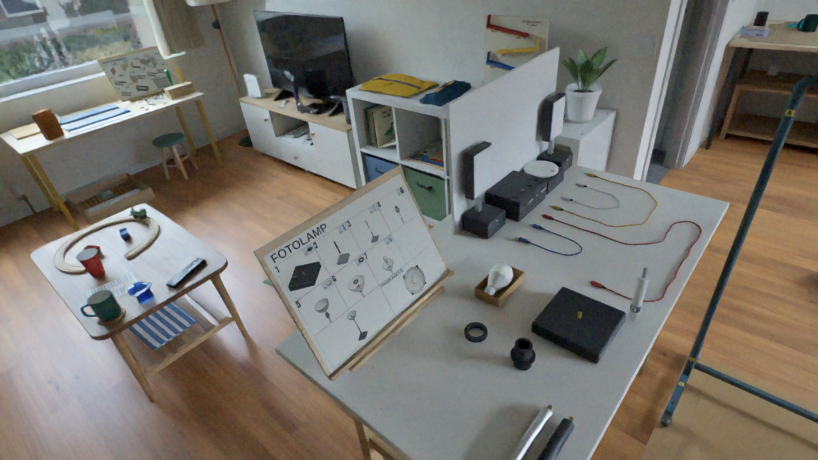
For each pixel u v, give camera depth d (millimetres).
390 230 1140
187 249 2046
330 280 1022
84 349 2219
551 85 1606
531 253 1320
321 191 3318
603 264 1254
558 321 1057
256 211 3163
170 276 1893
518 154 1585
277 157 3710
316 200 3216
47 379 2085
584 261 1271
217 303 2409
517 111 1481
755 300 2099
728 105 3669
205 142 4234
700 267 2311
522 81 1443
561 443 834
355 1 2877
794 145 3258
